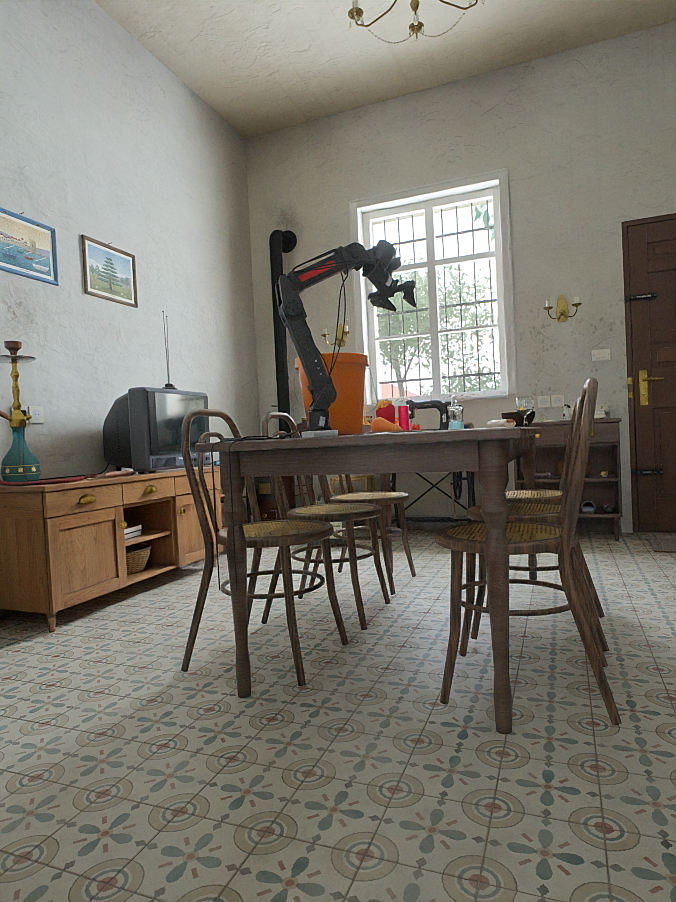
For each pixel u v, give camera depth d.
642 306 3.904
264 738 1.453
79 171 3.206
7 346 2.533
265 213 4.917
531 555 2.855
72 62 3.186
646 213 3.867
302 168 4.774
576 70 3.986
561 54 4.017
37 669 1.993
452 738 1.409
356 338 4.638
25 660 2.086
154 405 2.999
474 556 1.845
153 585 3.135
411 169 4.440
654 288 3.878
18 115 2.850
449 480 4.434
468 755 1.331
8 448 2.734
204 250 4.324
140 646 2.176
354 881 0.968
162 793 1.242
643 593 2.536
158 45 3.753
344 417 1.934
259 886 0.967
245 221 4.914
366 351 4.681
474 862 0.997
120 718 1.599
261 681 1.802
